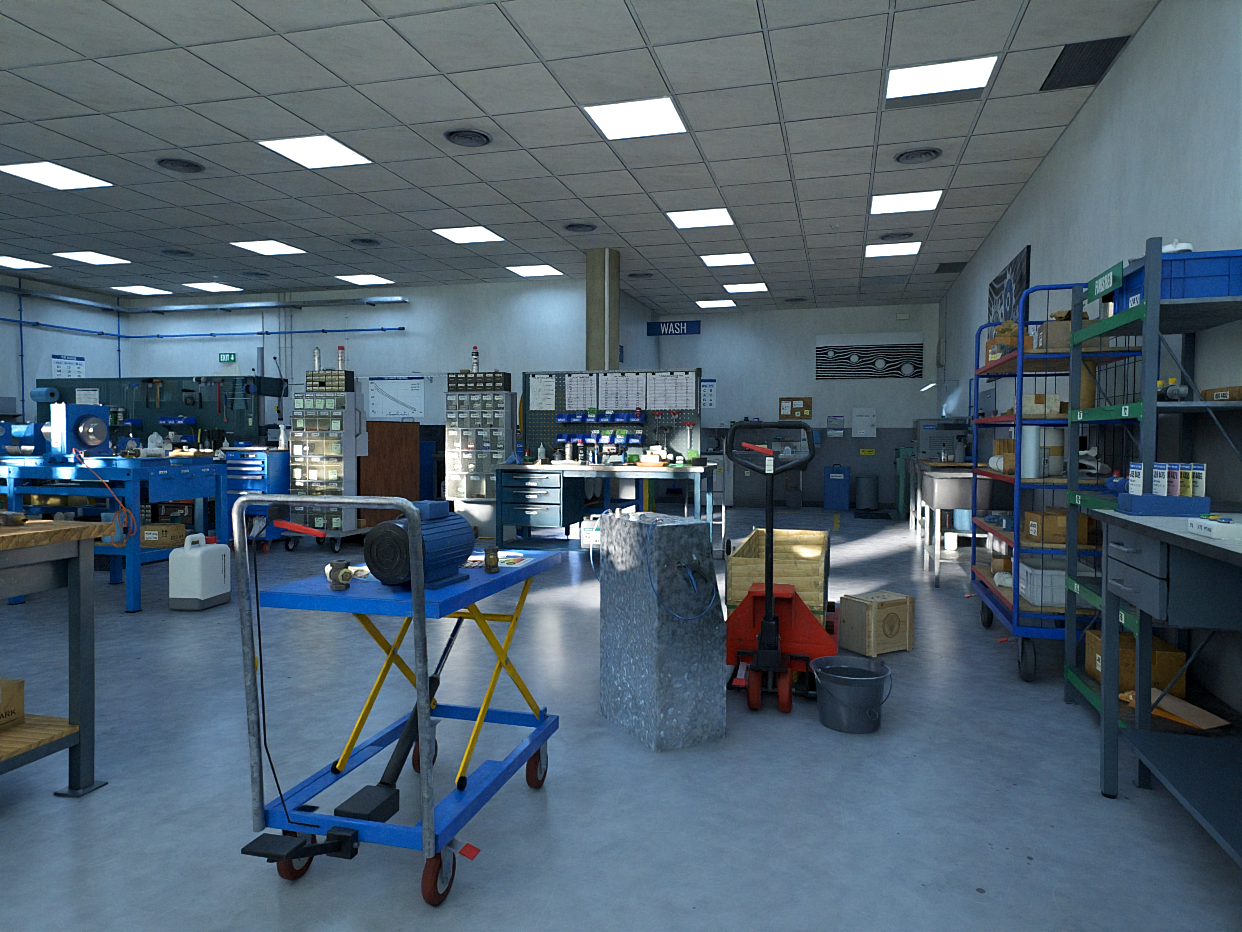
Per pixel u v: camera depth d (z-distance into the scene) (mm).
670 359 13357
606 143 5566
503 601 5466
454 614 2519
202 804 2496
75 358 11450
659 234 8042
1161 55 3784
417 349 10965
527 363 10528
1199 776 2229
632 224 7667
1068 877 2112
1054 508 4554
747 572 3521
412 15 3907
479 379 7265
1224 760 2342
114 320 12043
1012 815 2443
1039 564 4089
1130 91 4173
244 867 2137
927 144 5587
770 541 3199
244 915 1929
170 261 9522
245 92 4804
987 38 4129
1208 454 3204
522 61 4361
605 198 6830
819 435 12568
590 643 4374
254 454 7651
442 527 2082
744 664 3323
